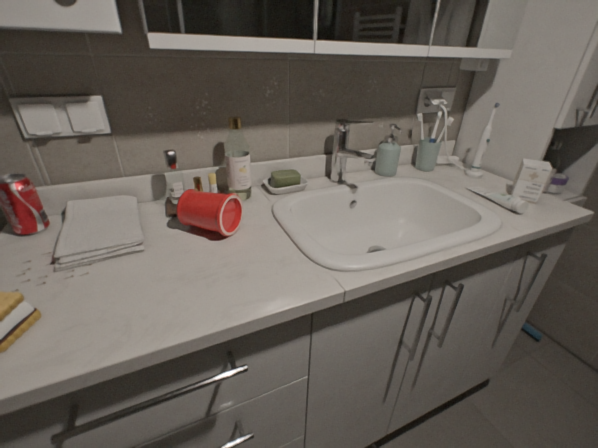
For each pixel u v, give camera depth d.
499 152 1.096
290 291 0.546
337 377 0.720
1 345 0.418
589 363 1.439
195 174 0.848
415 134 1.140
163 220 0.745
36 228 0.667
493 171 1.129
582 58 0.847
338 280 0.576
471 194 0.944
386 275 0.593
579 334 1.453
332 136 0.995
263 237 0.694
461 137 1.220
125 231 0.656
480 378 1.178
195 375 0.519
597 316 1.376
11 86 0.628
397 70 0.986
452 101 1.132
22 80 0.629
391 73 0.982
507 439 1.154
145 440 0.540
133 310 0.495
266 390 0.624
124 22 0.655
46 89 0.651
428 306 0.660
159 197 0.835
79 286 0.538
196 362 0.506
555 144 1.081
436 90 1.078
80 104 0.675
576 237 1.391
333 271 0.599
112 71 0.684
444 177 1.062
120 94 0.709
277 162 0.936
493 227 0.747
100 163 0.755
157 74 0.721
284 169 0.957
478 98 1.128
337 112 0.964
